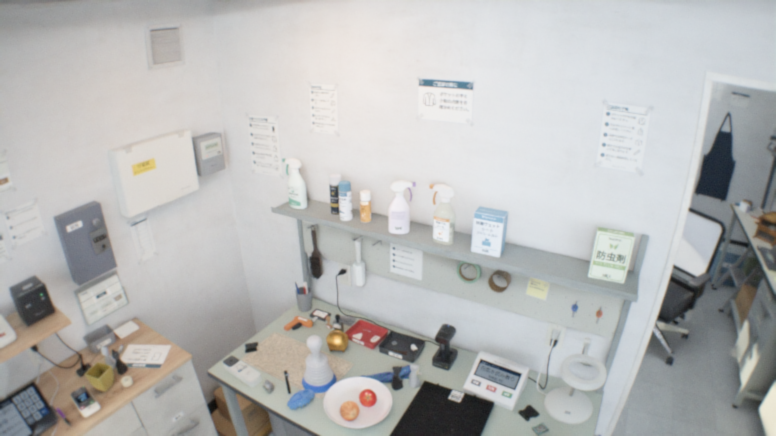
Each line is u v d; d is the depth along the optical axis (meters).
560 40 1.308
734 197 4.337
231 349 2.628
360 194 1.792
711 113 4.187
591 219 1.469
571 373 1.312
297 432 1.968
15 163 1.342
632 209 1.381
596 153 1.382
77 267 1.601
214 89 2.147
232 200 2.426
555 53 1.332
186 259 2.212
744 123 4.016
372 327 2.090
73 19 1.408
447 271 1.819
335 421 1.518
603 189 1.411
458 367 1.841
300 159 2.054
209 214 2.297
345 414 1.529
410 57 1.594
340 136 1.889
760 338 2.257
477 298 1.791
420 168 1.747
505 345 1.843
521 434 1.489
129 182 1.750
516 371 1.665
